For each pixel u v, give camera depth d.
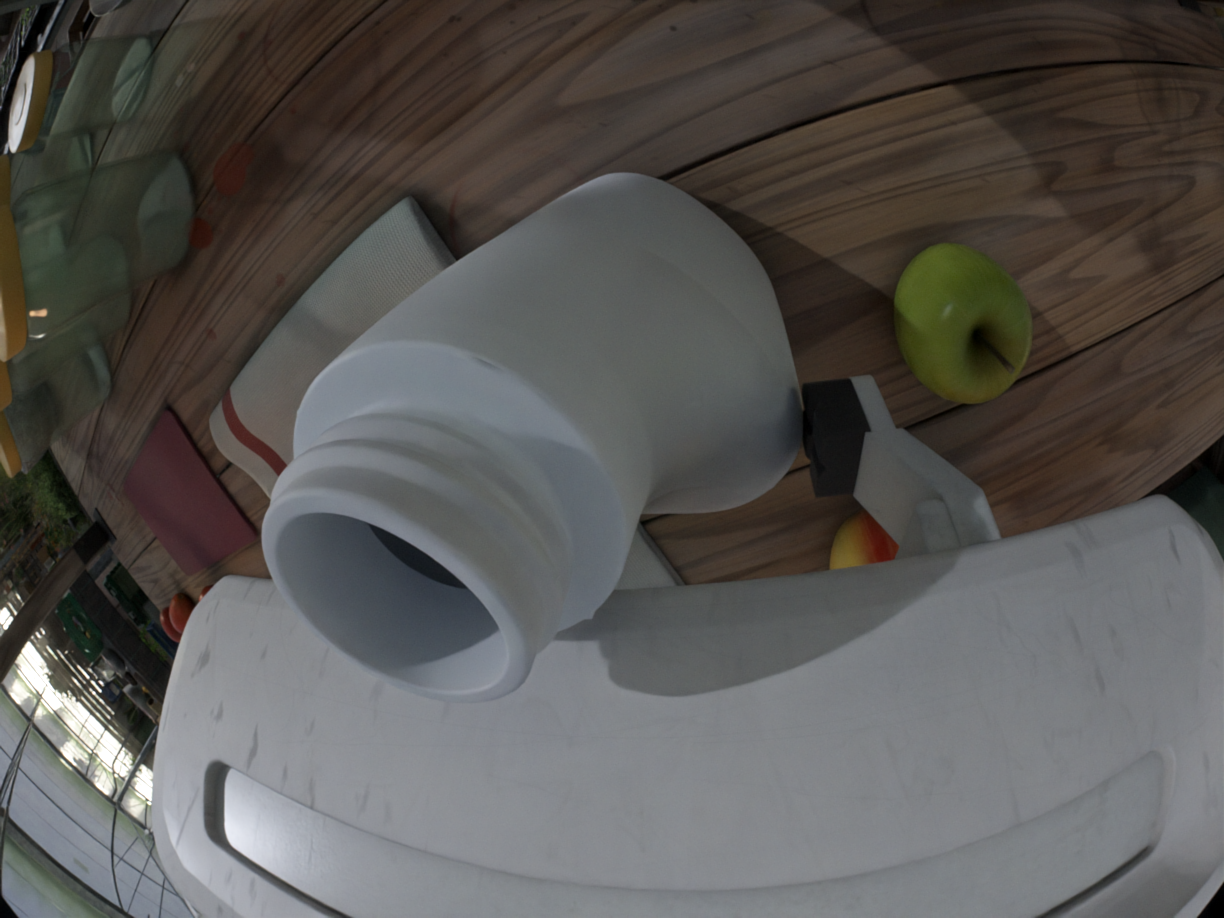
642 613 0.059
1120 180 0.122
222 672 0.063
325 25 0.151
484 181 0.192
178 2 0.124
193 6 0.129
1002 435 0.211
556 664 0.056
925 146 0.153
